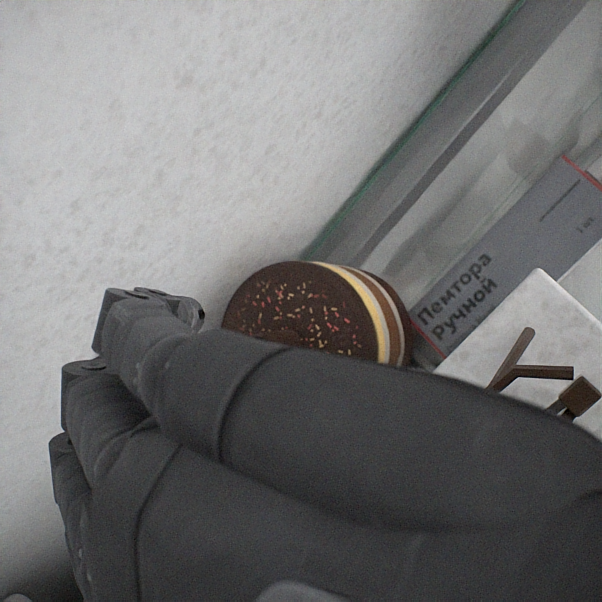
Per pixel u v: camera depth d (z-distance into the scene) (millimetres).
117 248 207
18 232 165
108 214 189
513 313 179
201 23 155
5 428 243
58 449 105
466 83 290
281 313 252
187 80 168
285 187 262
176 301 112
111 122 159
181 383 61
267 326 256
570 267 399
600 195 389
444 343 446
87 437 78
